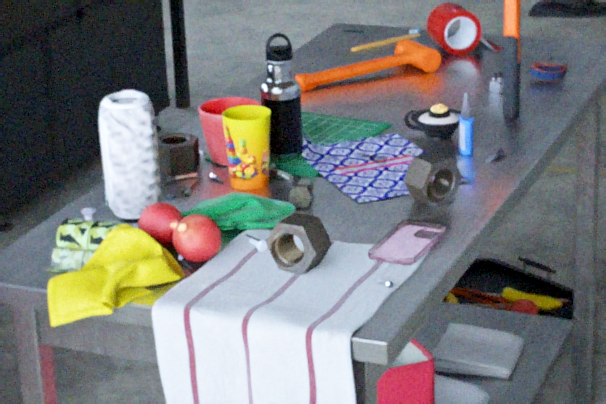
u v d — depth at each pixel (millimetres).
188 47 6674
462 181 2695
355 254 2426
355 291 2303
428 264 2385
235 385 2272
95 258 2404
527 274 4344
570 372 3890
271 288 2322
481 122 2983
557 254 4554
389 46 3476
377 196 2644
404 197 2642
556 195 4978
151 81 5580
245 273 2375
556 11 7005
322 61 3387
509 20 2929
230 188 2707
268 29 6894
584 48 3412
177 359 2286
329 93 3179
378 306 2252
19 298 2369
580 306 3592
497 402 3308
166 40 6785
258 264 2404
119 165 2541
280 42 6698
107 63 5284
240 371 2258
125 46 5383
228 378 2269
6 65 4736
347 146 2872
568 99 3093
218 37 6802
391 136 2920
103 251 2405
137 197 2560
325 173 2749
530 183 2757
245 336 2221
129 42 5405
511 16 2924
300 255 2391
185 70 5875
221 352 2254
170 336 2275
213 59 6496
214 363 2266
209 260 2423
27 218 4947
